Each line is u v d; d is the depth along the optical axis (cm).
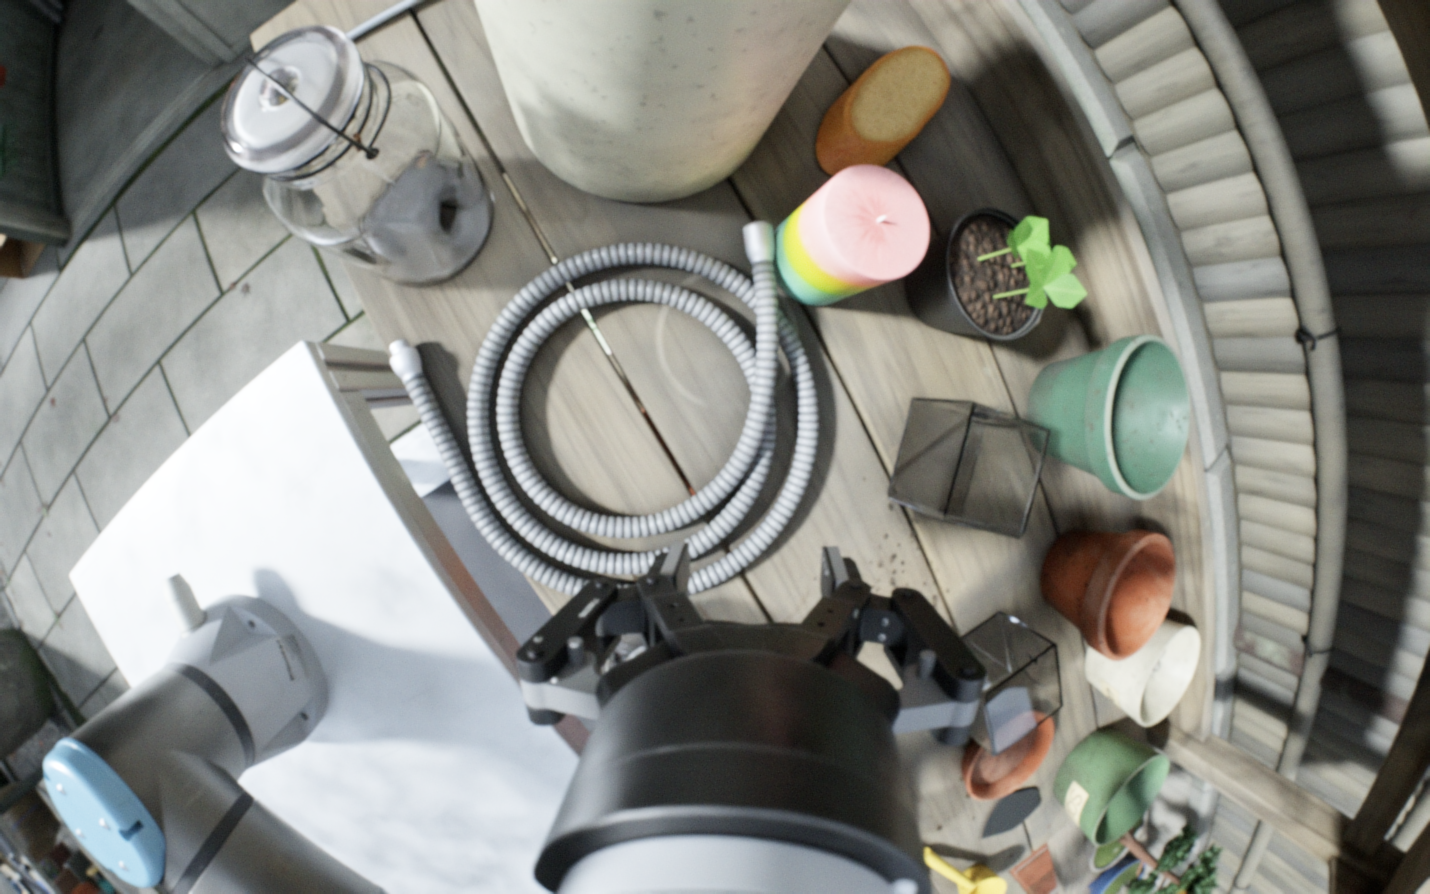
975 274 30.5
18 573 90.4
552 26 15.2
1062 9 36.5
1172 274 42.0
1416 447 18.5
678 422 36.2
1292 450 36.2
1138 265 31.0
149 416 99.7
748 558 36.4
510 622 96.2
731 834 6.6
